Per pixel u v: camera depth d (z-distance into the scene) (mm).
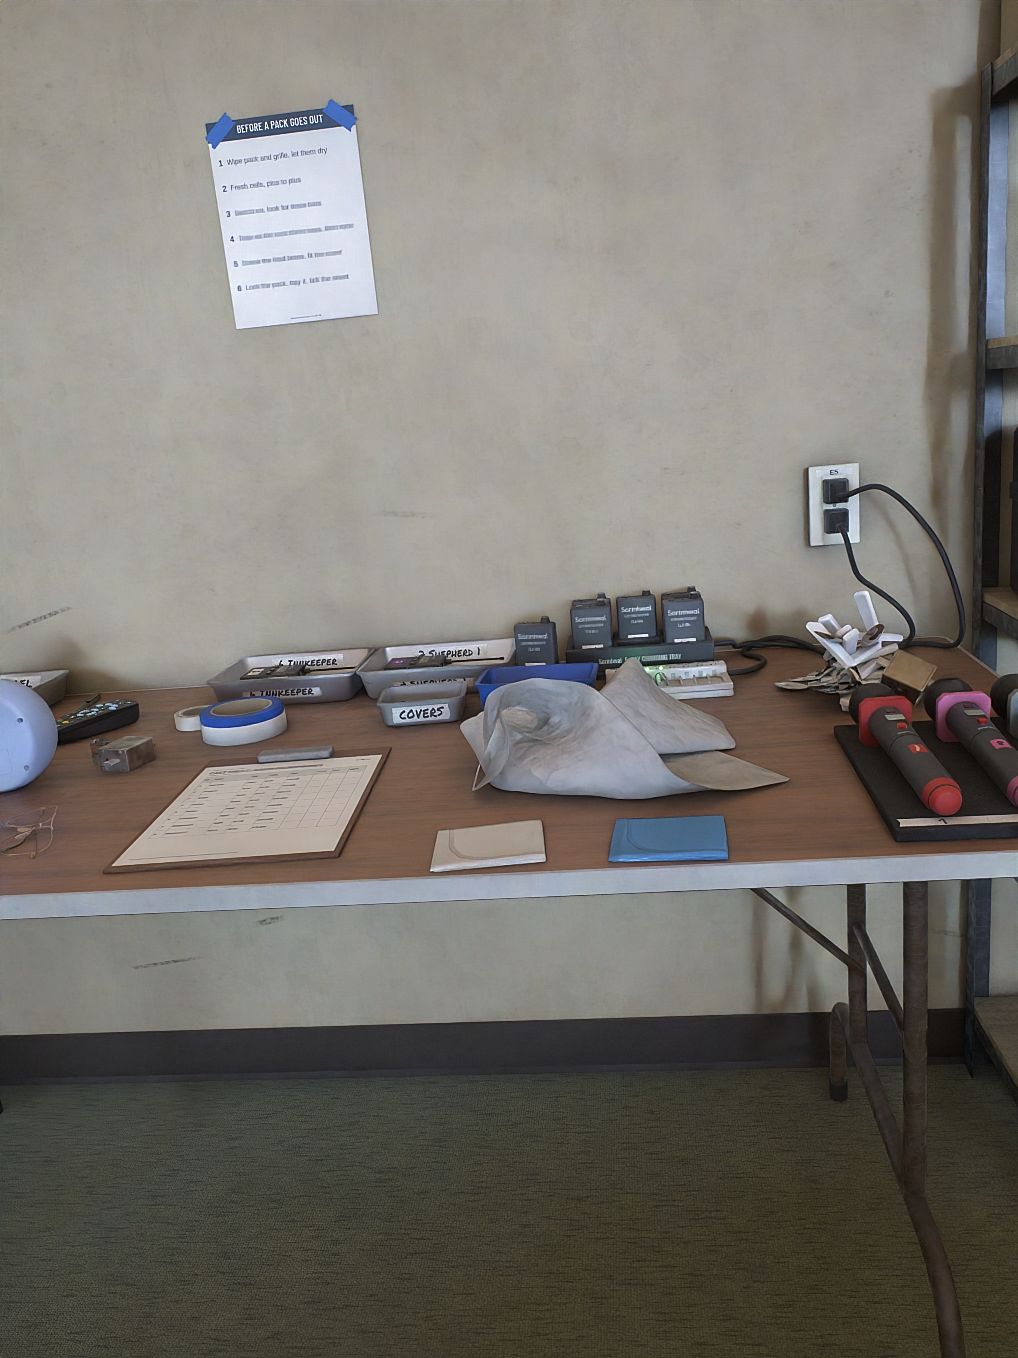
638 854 921
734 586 1599
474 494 1600
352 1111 1792
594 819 1016
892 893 1703
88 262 1564
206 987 1871
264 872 967
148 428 1620
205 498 1641
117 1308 1431
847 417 1520
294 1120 1783
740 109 1430
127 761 1299
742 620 1611
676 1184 1557
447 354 1550
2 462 1656
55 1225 1595
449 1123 1738
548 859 937
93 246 1558
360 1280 1438
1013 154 1414
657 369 1528
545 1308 1365
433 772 1193
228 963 1854
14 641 1733
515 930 1785
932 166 1426
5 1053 1945
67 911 964
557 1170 1609
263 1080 1901
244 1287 1445
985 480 1514
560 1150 1651
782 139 1435
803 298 1485
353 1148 1701
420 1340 1336
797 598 1595
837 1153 1588
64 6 1476
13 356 1611
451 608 1649
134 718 1522
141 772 1295
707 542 1585
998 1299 1315
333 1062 1883
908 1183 1212
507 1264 1441
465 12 1431
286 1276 1457
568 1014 1817
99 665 1730
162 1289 1455
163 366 1594
